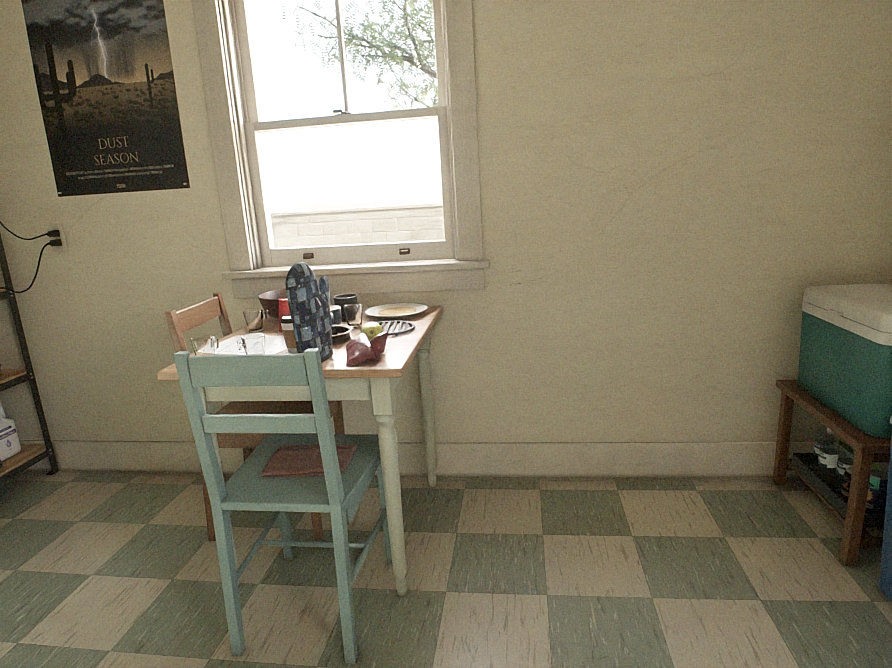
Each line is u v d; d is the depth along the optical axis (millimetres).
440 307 2181
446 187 2169
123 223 2318
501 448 2340
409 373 2326
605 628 1524
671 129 1972
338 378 1543
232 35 2139
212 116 2141
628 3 1890
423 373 2187
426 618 1603
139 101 2177
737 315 2104
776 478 2163
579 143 2022
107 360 2491
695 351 2157
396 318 2012
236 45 2167
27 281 2443
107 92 2184
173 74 2138
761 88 1904
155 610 1689
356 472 1544
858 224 1971
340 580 1420
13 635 1607
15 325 2438
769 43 1866
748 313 2097
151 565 1908
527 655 1452
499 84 2006
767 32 1859
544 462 2331
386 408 1535
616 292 2139
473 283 2180
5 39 2185
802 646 1415
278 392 1577
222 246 2289
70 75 2186
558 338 2211
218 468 1421
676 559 1784
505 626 1555
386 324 1945
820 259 2017
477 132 2038
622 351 2192
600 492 2203
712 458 2237
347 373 1471
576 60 1955
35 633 1612
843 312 1726
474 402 2322
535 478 2341
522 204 2101
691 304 2115
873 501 1711
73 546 2038
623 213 2064
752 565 1730
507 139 2050
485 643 1500
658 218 2053
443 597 1683
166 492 2399
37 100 2231
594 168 2037
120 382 2510
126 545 2030
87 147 2251
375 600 1687
